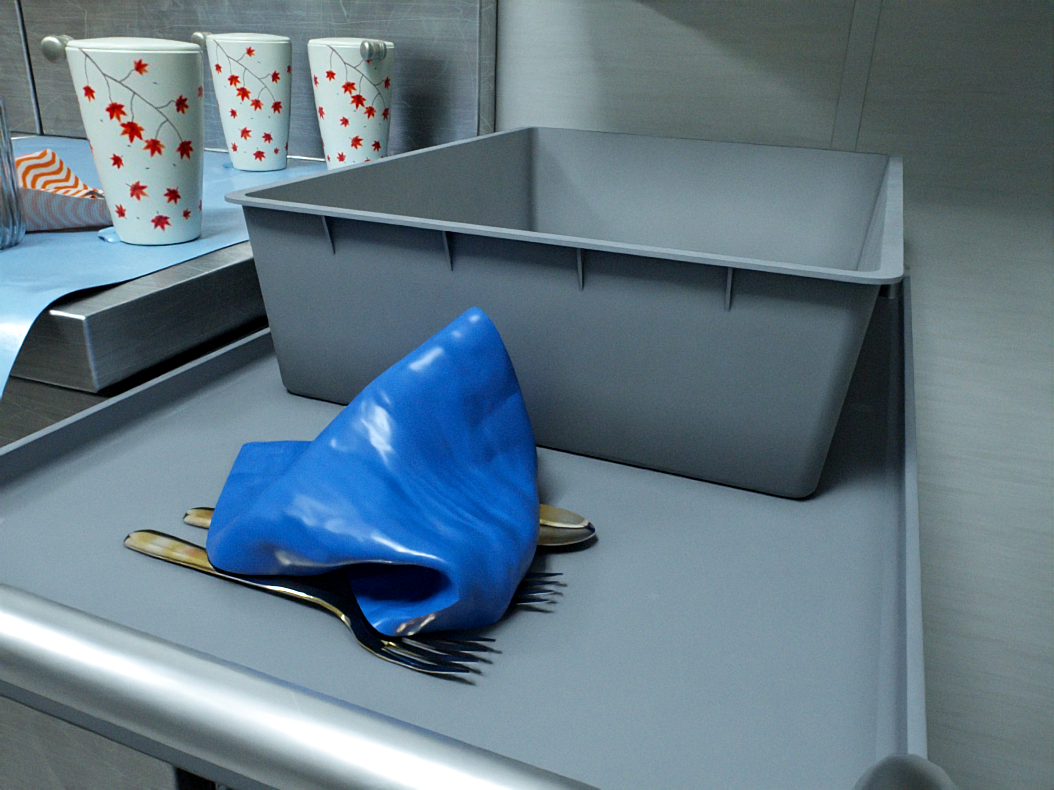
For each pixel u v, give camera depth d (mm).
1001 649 1023
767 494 469
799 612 374
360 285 507
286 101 942
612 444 488
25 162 768
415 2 936
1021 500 953
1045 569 971
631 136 889
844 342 413
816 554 416
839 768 294
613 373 468
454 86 954
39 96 1156
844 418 566
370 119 889
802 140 899
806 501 463
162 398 533
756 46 883
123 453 486
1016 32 803
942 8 816
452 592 333
